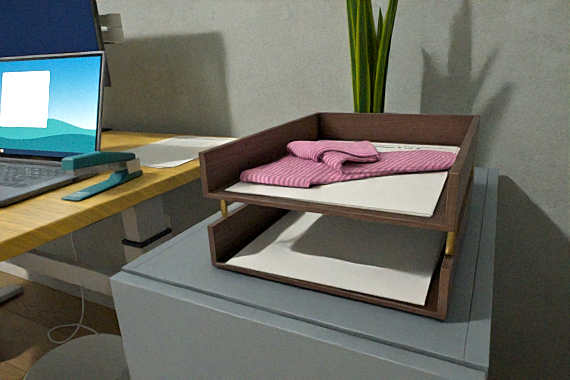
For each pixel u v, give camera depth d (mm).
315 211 380
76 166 593
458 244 408
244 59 1015
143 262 491
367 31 700
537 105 760
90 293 1656
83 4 884
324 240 496
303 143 530
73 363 1026
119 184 673
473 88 801
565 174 774
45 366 967
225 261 463
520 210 830
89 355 1044
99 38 897
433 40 807
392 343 338
